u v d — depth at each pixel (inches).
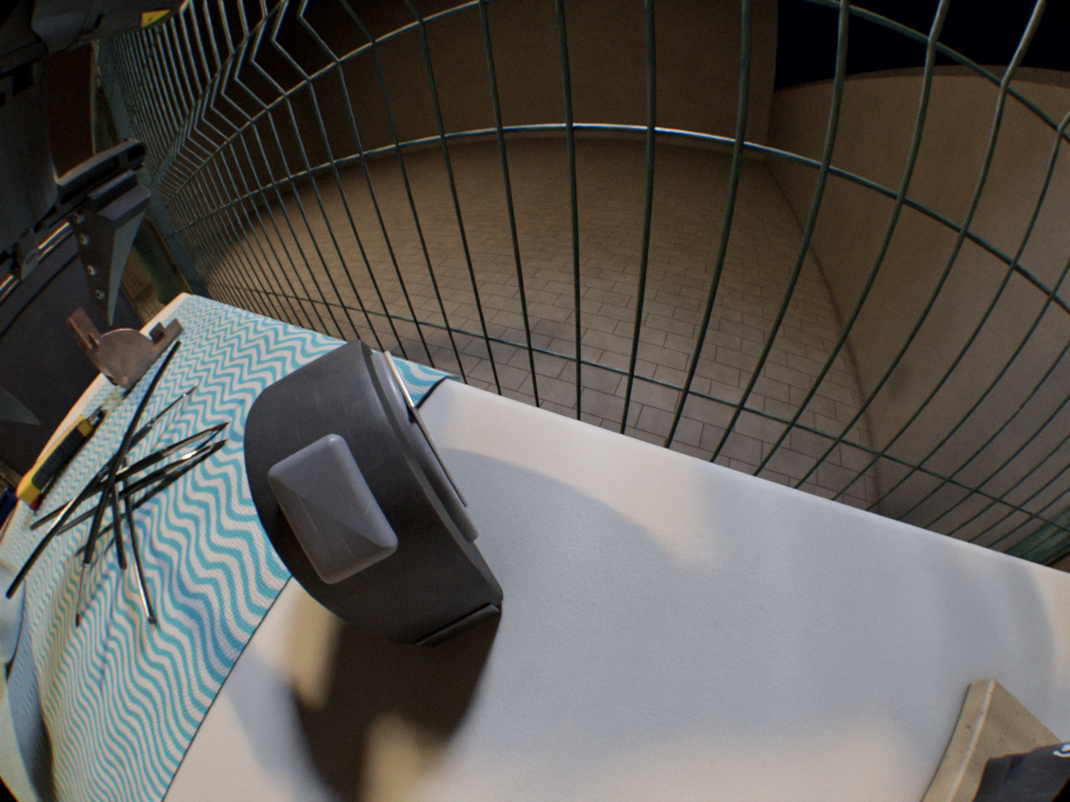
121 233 2.94
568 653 3.04
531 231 81.72
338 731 2.39
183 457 4.88
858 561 3.01
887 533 3.10
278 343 7.24
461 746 2.39
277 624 3.21
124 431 5.85
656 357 47.65
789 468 33.83
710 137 5.63
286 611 3.34
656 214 85.96
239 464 4.96
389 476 1.98
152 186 18.23
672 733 2.30
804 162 4.89
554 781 2.10
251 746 2.01
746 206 93.19
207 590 3.37
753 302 55.35
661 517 3.94
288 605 3.40
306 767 2.00
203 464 5.02
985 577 1.98
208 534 4.02
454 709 2.68
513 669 2.96
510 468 4.62
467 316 58.49
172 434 5.71
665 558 3.60
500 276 66.87
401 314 61.69
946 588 2.25
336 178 10.70
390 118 8.07
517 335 53.54
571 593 3.47
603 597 3.40
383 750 2.30
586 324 53.86
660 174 120.09
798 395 40.53
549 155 158.51
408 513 2.01
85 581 2.68
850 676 2.14
